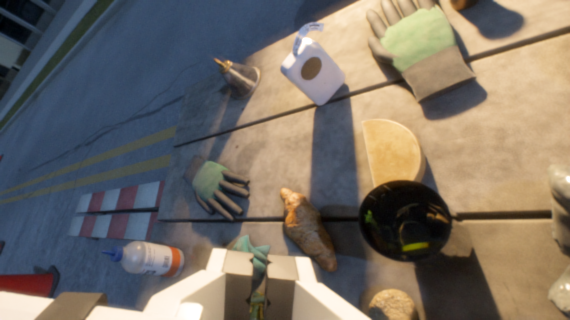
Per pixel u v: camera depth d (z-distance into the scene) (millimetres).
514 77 387
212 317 88
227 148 745
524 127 362
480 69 418
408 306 357
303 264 97
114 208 2488
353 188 484
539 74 370
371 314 382
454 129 414
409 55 472
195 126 886
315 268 478
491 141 380
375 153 449
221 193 663
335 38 629
